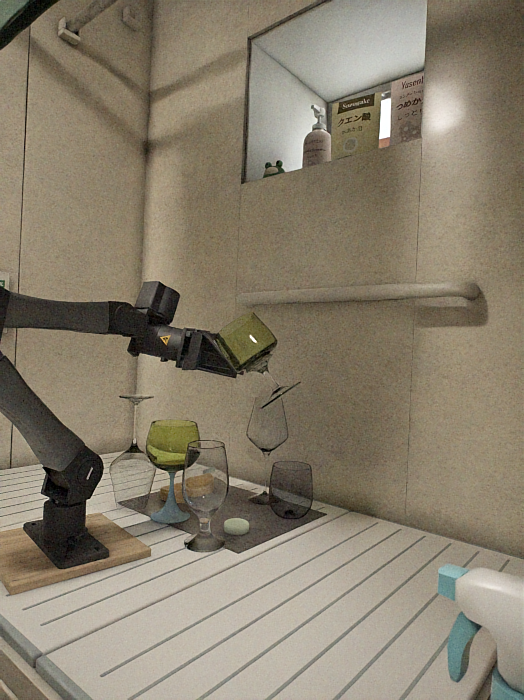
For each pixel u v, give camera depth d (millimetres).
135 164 1530
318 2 1150
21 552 723
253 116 1307
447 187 934
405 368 978
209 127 1375
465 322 905
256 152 1322
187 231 1423
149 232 1542
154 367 1505
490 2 893
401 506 975
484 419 879
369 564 766
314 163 1263
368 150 1158
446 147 938
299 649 538
